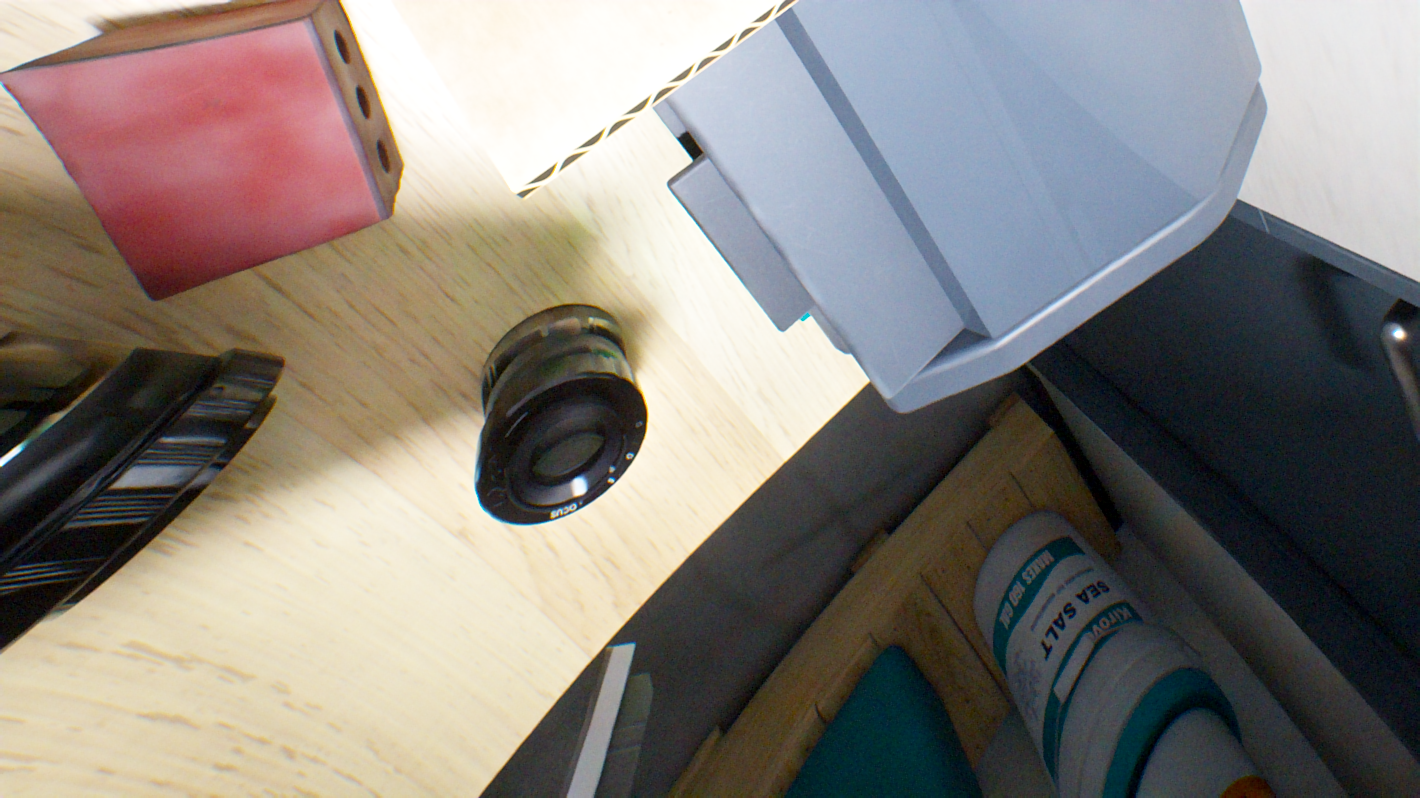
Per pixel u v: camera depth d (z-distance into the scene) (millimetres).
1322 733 1398
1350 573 1072
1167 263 322
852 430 1568
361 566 341
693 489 407
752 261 284
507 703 381
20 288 283
